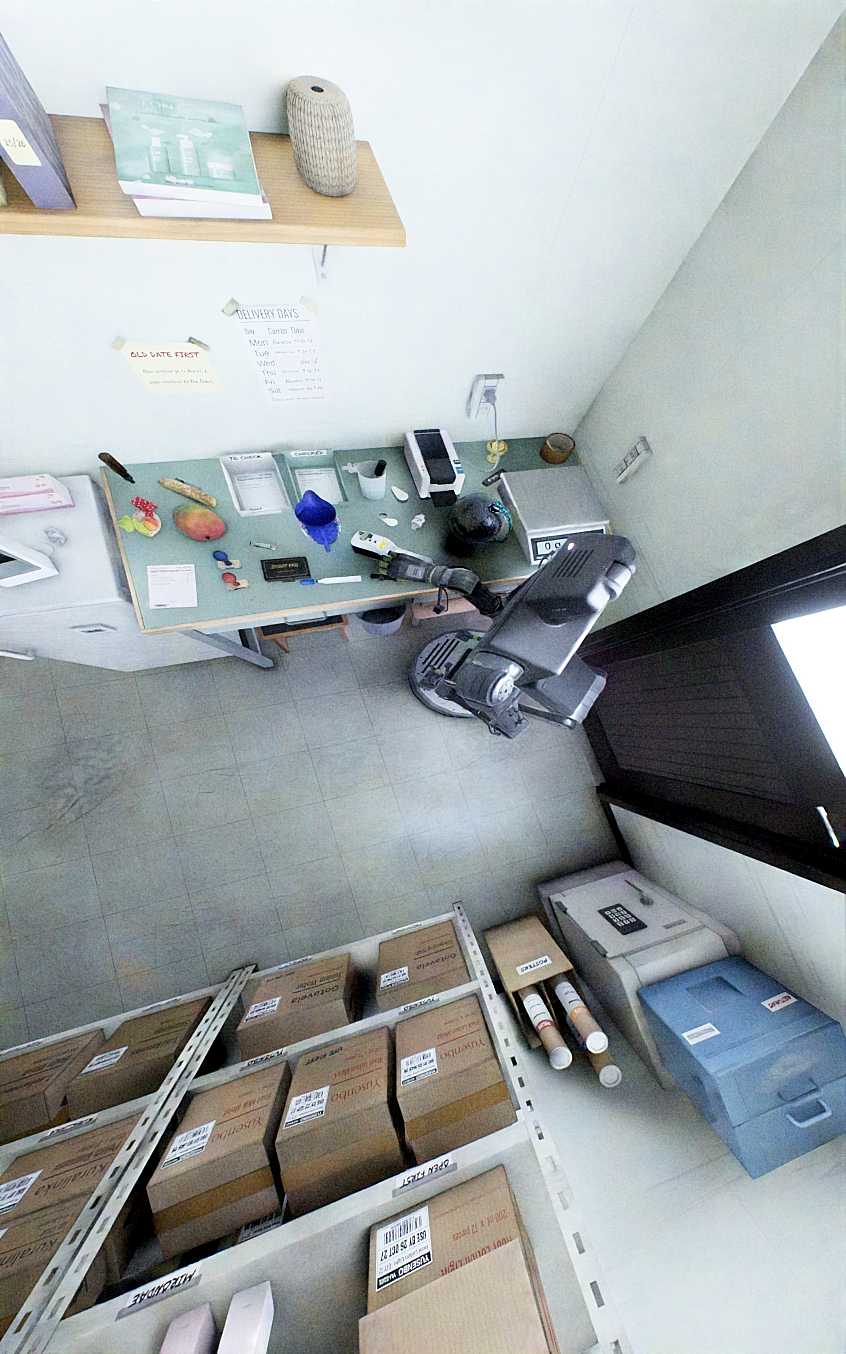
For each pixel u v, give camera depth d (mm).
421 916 1552
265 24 400
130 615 973
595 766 1786
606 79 484
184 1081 970
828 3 460
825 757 814
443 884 1588
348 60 432
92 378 719
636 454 937
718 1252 734
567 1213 586
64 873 1396
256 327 688
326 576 946
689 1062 874
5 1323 648
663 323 795
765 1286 684
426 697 1480
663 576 1006
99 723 1507
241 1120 850
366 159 486
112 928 1386
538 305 751
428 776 1663
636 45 462
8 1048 1279
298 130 414
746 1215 774
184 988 1385
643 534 1025
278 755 1586
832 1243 717
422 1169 682
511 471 1091
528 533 971
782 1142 789
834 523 633
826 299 559
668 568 983
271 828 1529
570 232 640
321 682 1671
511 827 1676
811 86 509
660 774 1389
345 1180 792
